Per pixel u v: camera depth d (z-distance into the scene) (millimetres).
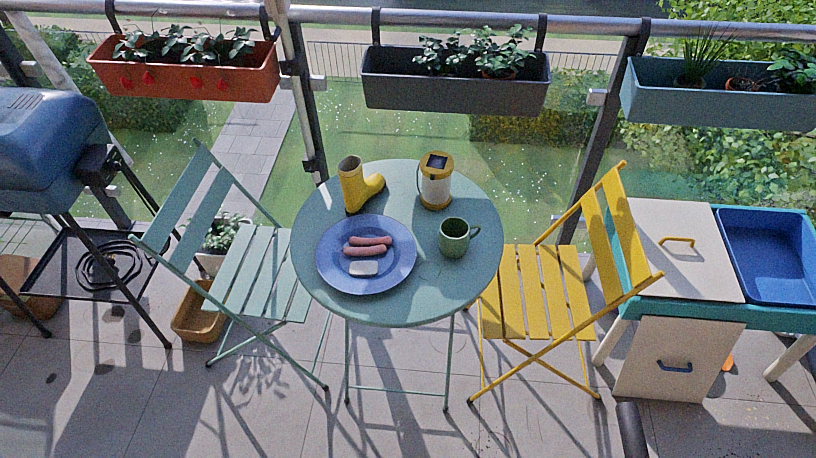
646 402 1832
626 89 1460
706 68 1356
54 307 2085
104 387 1892
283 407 1836
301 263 1364
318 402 1846
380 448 1741
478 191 1528
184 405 1845
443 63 1481
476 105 1457
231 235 2027
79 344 2006
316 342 2000
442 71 1471
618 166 1450
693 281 1580
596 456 1717
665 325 1622
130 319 2075
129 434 1781
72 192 1467
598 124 1668
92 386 1895
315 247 1398
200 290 1443
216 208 1539
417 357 1954
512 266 1659
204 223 1488
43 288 1873
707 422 1785
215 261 2098
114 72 1492
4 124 1350
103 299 1814
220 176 1577
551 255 1686
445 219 1340
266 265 1673
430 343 1991
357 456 1726
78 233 1518
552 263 1665
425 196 1462
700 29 1392
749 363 1923
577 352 1960
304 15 1474
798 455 1712
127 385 1896
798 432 1759
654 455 1717
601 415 1805
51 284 1884
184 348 1990
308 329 2037
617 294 1292
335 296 1296
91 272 1916
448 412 1818
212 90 1509
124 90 1543
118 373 1927
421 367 1928
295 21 1494
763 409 1812
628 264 1287
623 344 1979
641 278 1234
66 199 1445
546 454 1723
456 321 2052
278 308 1568
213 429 1789
